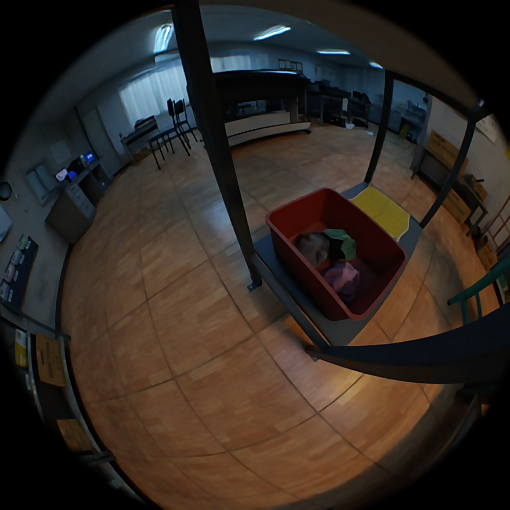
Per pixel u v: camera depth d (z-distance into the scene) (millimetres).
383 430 187
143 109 1644
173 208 972
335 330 289
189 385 421
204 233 798
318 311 316
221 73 659
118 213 1156
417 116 1588
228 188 233
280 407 365
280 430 308
